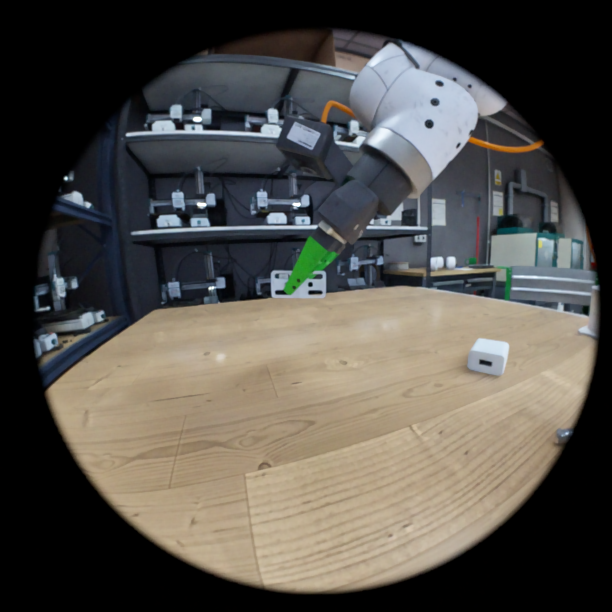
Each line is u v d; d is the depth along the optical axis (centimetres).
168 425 18.8
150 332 46.7
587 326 34.2
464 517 10.4
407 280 212.1
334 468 14.5
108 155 106.8
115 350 36.8
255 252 196.4
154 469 14.2
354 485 13.2
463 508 10.9
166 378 27.2
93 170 144.9
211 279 137.3
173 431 18.1
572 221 325.0
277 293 145.2
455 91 17.6
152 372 28.8
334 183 207.8
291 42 130.9
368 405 21.0
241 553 9.5
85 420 18.6
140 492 12.3
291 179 147.4
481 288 215.5
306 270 24.0
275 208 195.2
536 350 29.2
